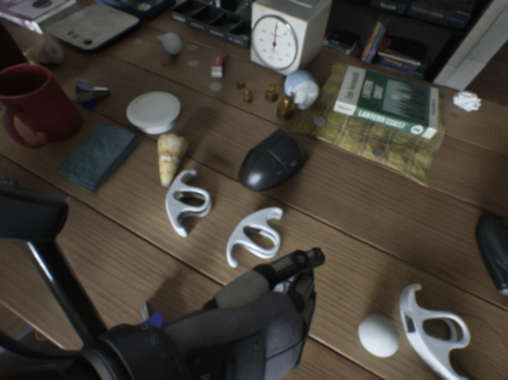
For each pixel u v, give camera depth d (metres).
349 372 0.299
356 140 0.487
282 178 0.414
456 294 0.351
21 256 0.351
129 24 0.632
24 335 0.715
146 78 0.557
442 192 0.438
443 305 0.343
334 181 0.439
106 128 0.454
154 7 0.664
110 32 0.610
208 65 0.590
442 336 0.324
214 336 0.126
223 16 0.673
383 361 0.307
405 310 0.324
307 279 0.186
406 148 0.482
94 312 0.108
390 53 1.574
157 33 0.649
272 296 0.152
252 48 0.571
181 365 0.108
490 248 0.348
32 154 0.440
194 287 0.340
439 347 0.295
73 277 0.104
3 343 0.086
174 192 0.386
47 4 0.651
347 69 0.563
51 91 0.402
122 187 0.414
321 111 0.524
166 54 0.605
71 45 0.606
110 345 0.100
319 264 0.188
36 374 0.086
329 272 0.359
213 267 0.355
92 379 0.092
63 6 0.650
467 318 0.336
